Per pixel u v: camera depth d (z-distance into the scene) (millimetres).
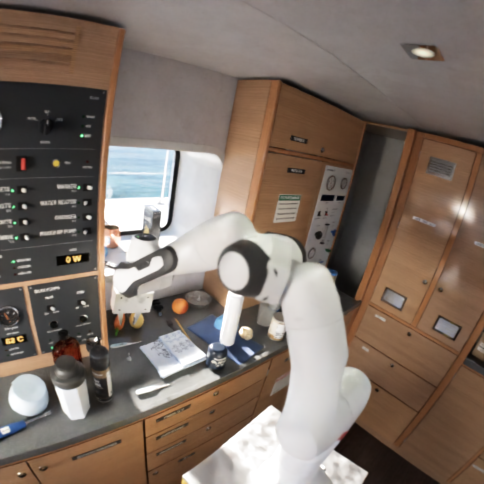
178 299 1279
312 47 657
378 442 1666
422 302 1441
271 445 730
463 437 1220
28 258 680
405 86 767
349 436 1712
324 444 414
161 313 1243
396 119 1321
